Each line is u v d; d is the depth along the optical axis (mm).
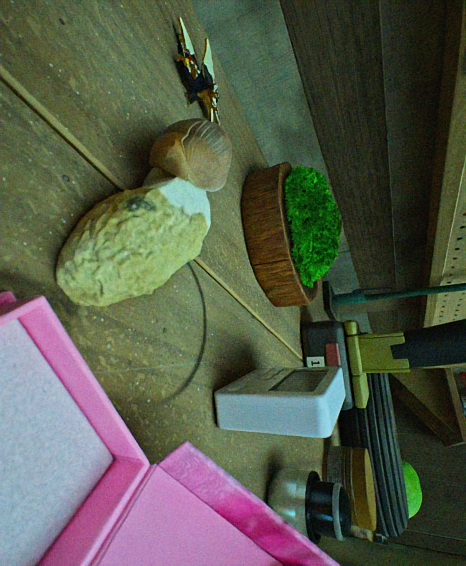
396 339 313
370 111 279
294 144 319
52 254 94
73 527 76
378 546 202
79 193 106
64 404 82
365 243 456
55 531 75
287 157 335
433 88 258
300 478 201
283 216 227
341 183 359
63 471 79
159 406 126
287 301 265
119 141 128
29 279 86
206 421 155
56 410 80
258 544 90
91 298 95
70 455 81
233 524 90
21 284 84
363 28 225
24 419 72
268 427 145
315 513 185
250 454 193
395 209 388
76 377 78
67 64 110
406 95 265
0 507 65
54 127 103
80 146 110
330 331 329
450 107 236
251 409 150
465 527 1172
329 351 325
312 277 255
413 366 310
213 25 234
